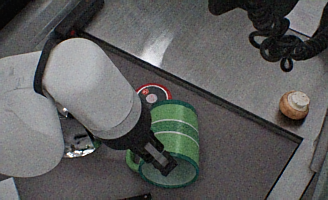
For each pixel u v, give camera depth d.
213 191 0.950
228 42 1.117
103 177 0.973
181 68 1.089
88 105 0.677
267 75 1.071
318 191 0.822
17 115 0.654
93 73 0.655
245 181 0.957
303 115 0.999
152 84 1.046
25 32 1.103
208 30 1.136
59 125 0.680
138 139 0.788
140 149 0.810
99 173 0.978
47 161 0.658
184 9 1.168
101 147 1.004
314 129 1.005
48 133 0.653
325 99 1.037
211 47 1.112
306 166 0.968
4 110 0.589
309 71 1.072
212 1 0.430
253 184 0.954
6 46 1.080
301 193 0.943
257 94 1.050
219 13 0.447
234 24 1.141
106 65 0.669
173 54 1.108
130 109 0.739
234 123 1.018
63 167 0.987
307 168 0.966
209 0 0.431
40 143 0.631
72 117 0.759
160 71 1.100
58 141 0.659
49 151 0.648
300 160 0.975
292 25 1.133
